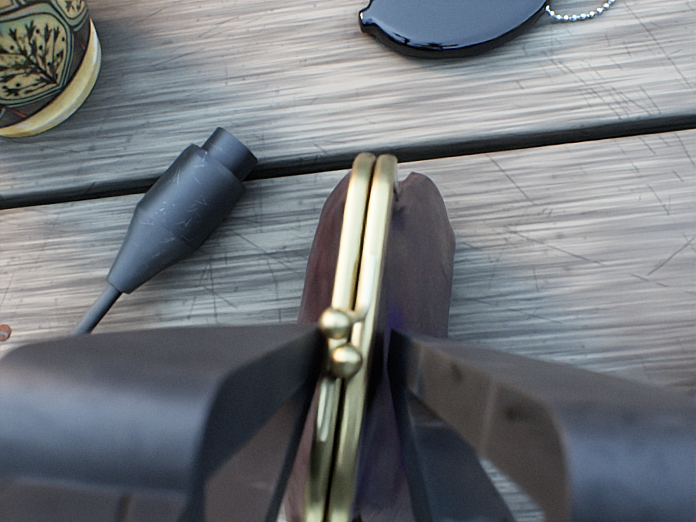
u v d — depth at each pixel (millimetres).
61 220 210
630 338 180
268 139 209
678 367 177
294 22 219
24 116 198
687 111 196
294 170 217
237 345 63
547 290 186
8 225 212
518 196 194
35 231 210
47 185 215
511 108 202
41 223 211
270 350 62
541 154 197
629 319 182
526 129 200
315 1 220
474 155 200
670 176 191
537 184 195
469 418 64
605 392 52
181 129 214
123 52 224
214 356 53
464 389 66
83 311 201
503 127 201
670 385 176
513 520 78
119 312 200
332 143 206
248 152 188
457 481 83
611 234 188
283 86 213
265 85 214
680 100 196
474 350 83
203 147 187
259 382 59
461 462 86
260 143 209
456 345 89
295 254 198
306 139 207
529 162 197
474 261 191
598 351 181
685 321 180
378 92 209
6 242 211
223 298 197
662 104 196
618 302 183
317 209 201
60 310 202
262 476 80
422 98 206
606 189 192
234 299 197
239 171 189
